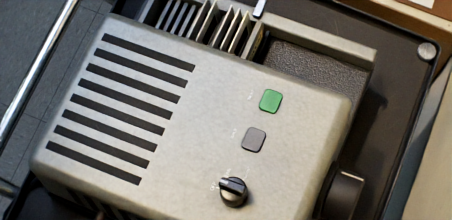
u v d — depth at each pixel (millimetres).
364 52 908
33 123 2006
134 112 829
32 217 913
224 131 815
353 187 814
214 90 832
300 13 1007
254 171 798
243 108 823
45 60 967
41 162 816
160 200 793
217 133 815
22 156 1978
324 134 807
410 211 923
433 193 828
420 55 986
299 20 1004
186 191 795
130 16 997
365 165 948
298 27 925
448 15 1134
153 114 827
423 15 1136
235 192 766
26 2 2112
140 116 827
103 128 824
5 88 2033
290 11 1008
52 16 2101
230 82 834
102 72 847
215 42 888
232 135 813
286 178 793
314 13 1008
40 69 963
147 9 923
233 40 885
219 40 898
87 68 849
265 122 816
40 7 2108
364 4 1156
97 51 856
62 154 816
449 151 832
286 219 779
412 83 983
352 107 911
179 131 818
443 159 848
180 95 832
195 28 899
